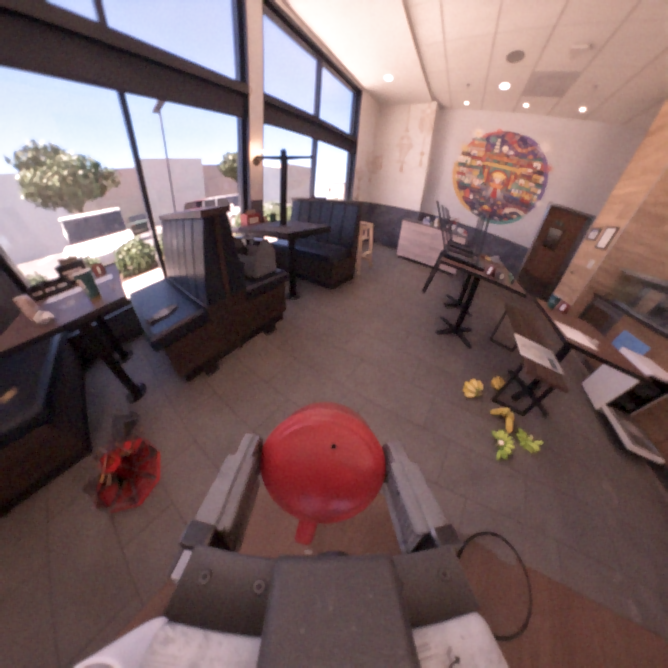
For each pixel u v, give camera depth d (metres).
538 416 1.084
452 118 2.533
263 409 1.150
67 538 0.370
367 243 4.775
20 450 0.380
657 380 0.731
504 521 0.599
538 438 0.940
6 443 0.340
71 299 0.644
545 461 0.804
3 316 0.591
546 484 0.695
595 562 0.372
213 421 1.029
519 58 1.046
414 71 1.686
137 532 0.479
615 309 1.305
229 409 1.114
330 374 1.420
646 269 1.137
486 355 1.673
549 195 2.278
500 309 2.592
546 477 0.726
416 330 1.916
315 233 1.751
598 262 1.497
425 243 3.490
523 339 1.158
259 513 0.210
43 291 0.629
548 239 4.170
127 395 1.014
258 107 1.429
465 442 0.995
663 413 0.641
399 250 3.884
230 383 1.272
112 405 0.928
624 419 0.818
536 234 2.762
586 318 1.822
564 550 0.440
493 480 0.778
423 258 3.670
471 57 1.247
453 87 1.847
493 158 2.557
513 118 1.973
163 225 1.315
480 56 1.196
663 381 0.651
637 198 0.999
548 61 0.947
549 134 1.793
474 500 0.711
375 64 1.679
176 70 0.789
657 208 0.882
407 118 2.784
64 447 0.531
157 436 0.864
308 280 2.603
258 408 1.150
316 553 0.174
